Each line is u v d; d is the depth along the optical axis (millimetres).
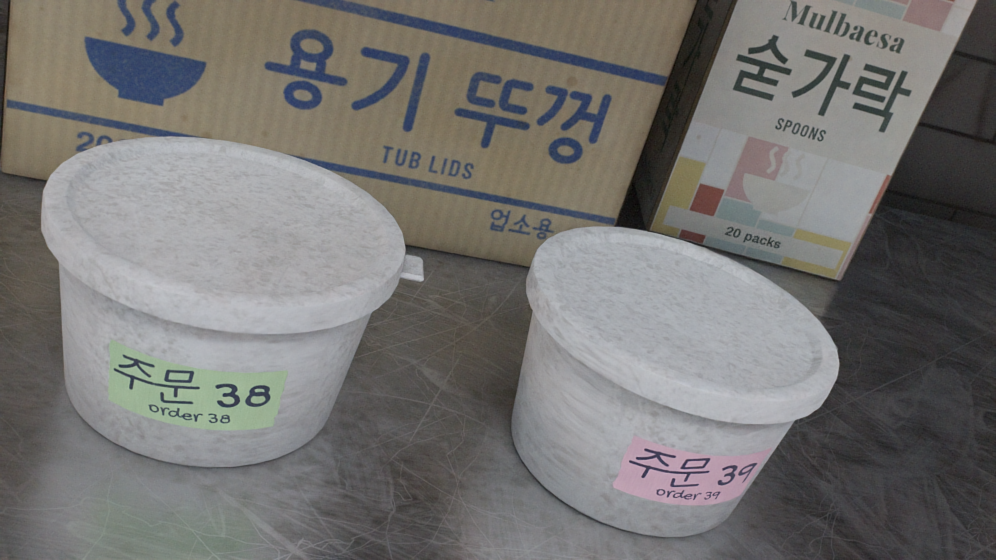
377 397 430
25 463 345
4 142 491
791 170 635
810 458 481
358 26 488
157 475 357
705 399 355
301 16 482
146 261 332
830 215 649
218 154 412
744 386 369
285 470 377
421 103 511
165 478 357
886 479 484
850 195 643
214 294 322
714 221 651
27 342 398
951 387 586
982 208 890
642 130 535
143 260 332
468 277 540
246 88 495
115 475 352
